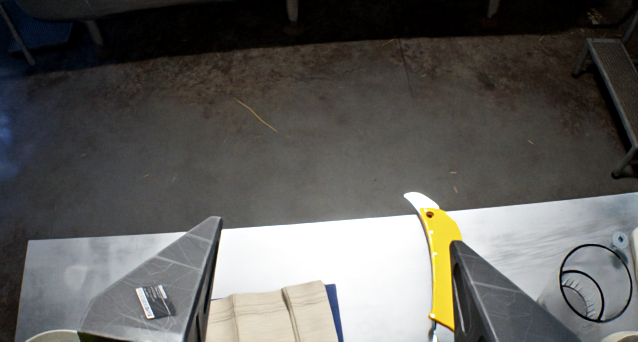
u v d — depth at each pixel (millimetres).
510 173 1619
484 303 141
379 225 539
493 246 525
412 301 497
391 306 495
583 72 1844
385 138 1690
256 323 476
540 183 1600
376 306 495
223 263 519
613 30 1972
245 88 1802
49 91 1825
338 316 483
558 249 521
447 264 499
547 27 1965
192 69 1854
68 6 1469
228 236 534
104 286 505
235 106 1763
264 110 1752
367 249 525
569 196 1574
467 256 164
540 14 2004
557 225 535
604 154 1654
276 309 489
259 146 1679
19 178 1628
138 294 125
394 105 1758
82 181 1620
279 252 525
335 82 1811
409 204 1569
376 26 1953
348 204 1571
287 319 484
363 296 501
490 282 151
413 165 1637
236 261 520
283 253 524
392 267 515
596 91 1797
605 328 475
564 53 1892
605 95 1788
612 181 1600
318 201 1577
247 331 468
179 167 1642
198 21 1985
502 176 1614
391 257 521
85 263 517
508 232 532
